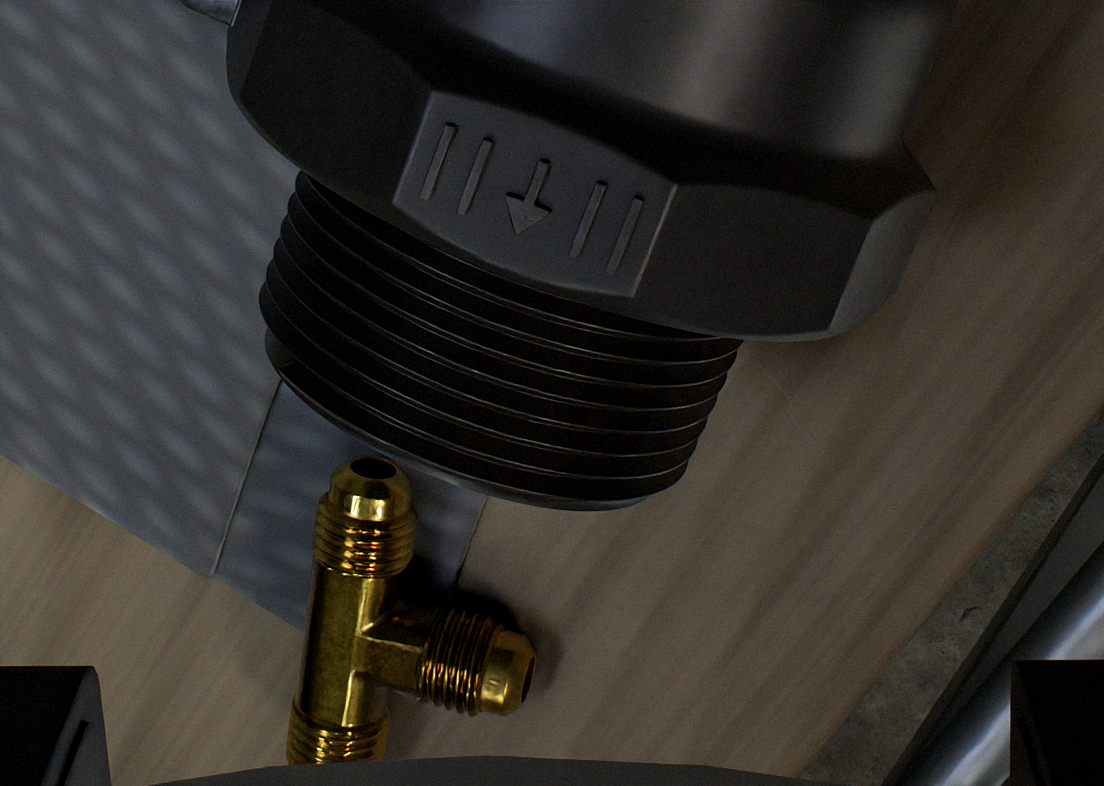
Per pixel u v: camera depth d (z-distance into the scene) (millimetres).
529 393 192
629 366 194
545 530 250
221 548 268
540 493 194
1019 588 870
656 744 248
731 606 242
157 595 275
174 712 276
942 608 1159
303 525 263
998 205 223
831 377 233
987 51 222
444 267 191
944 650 1162
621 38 178
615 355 191
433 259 191
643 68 178
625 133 178
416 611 250
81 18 266
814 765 1202
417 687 248
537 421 193
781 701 241
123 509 272
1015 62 221
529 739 255
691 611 244
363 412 196
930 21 188
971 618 1153
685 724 246
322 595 249
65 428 274
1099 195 219
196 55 259
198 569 268
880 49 184
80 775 89
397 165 180
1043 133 220
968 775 336
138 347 267
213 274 262
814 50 181
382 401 195
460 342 192
